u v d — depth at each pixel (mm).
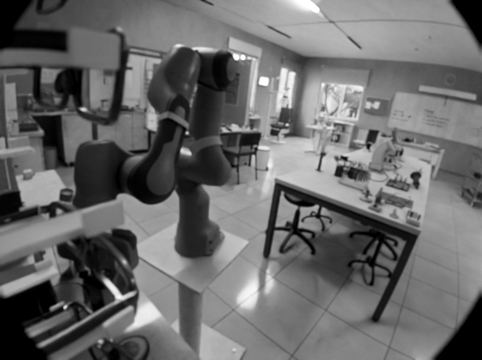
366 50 6485
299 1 3890
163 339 469
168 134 495
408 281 1886
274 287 1740
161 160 475
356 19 4276
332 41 6180
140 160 475
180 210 831
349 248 2326
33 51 54
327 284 1813
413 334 1362
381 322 1471
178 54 569
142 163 456
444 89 6100
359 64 7739
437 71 6249
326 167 2322
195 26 5181
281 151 6455
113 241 470
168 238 945
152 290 1577
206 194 846
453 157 6353
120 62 82
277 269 1936
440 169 6637
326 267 2018
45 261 194
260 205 3067
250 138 3654
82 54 63
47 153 3280
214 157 747
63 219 82
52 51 59
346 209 1529
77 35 60
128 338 424
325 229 2650
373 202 1563
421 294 1732
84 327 92
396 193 1718
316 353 1248
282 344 1295
